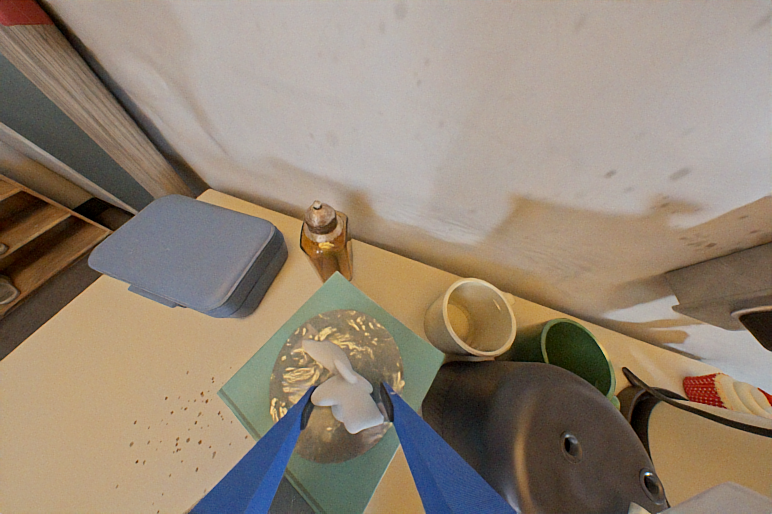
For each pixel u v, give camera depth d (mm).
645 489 81
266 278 247
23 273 829
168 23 143
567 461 86
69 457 156
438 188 198
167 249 205
